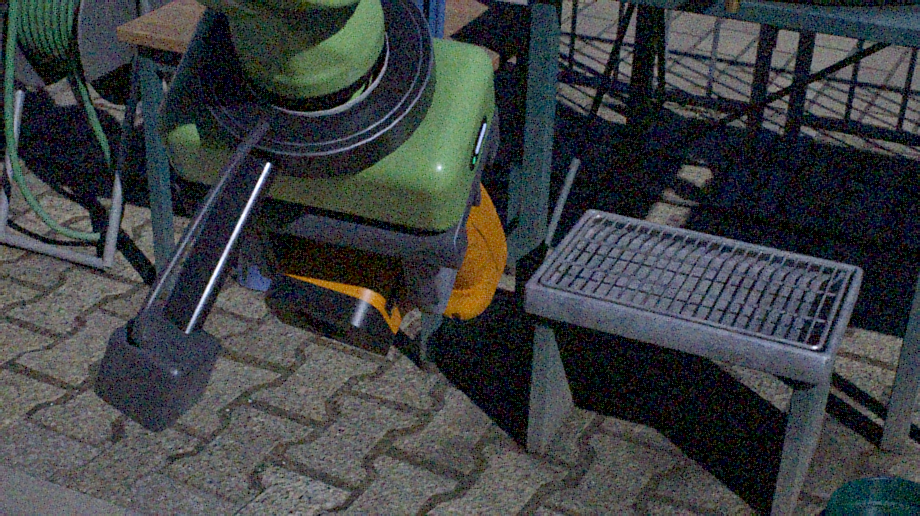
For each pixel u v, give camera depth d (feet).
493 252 1.946
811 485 7.039
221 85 1.284
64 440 7.229
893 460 7.255
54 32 8.455
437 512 6.758
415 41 1.294
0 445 7.173
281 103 1.320
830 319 6.464
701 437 7.389
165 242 8.311
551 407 7.138
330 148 1.242
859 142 11.114
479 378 7.831
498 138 1.477
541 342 6.873
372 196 1.321
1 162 10.272
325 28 1.179
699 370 7.975
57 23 8.426
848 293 6.704
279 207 1.400
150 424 1.204
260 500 6.803
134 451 7.133
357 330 1.541
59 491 6.821
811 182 10.390
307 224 1.416
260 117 1.263
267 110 1.266
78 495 6.796
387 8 1.316
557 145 10.888
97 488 6.854
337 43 1.191
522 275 7.816
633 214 9.696
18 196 9.764
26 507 6.717
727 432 7.438
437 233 1.366
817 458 7.249
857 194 10.220
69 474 6.946
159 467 7.046
